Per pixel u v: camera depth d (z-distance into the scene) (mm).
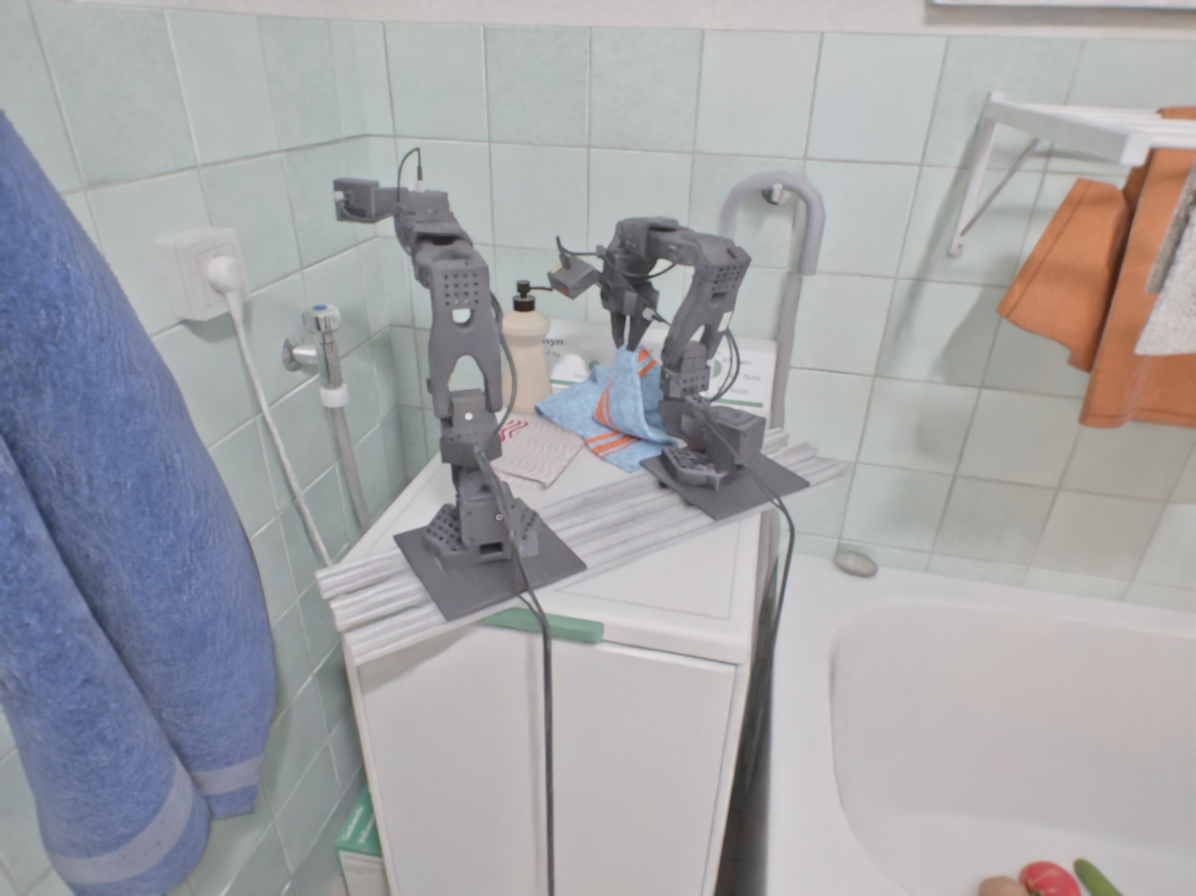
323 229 1038
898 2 897
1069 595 1205
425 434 1350
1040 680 1213
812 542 1272
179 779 677
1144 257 781
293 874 1186
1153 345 585
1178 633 1135
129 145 712
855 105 954
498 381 675
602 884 834
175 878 692
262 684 732
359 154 1102
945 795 1320
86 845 634
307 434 1064
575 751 738
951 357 1075
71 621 556
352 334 1148
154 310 766
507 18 1001
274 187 925
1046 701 1228
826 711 983
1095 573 1182
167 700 678
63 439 552
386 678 750
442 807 833
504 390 994
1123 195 809
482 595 631
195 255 762
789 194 1018
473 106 1060
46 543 536
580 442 910
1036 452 1112
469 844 856
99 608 636
